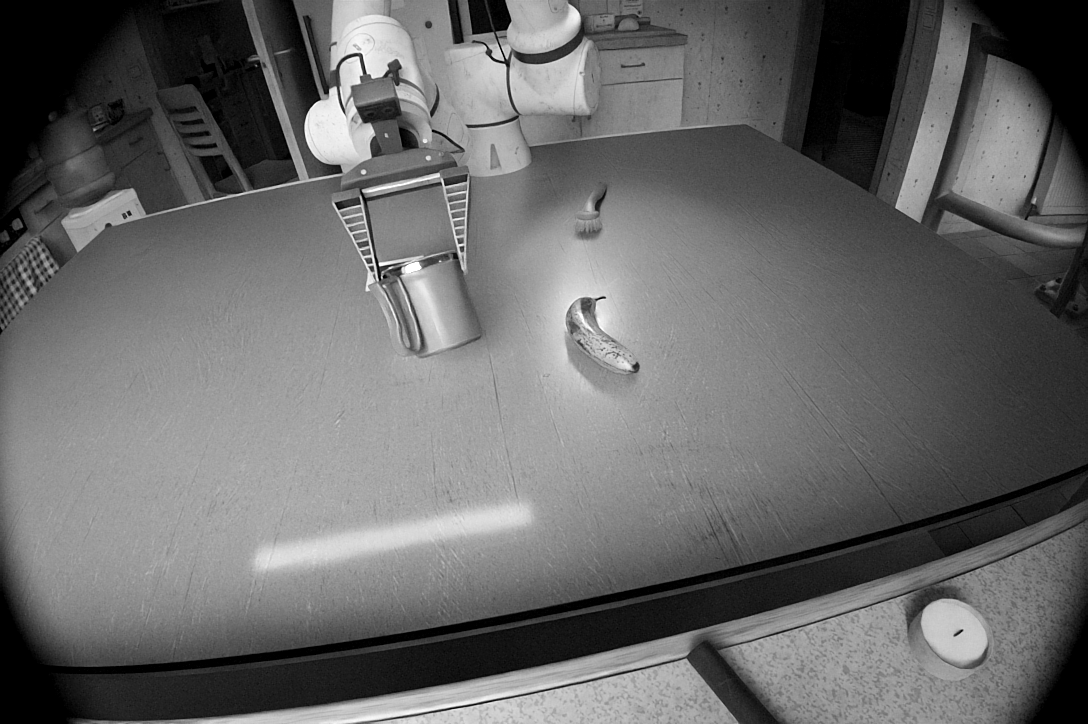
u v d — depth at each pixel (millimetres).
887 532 441
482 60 1062
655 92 2252
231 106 3493
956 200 1842
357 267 904
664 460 518
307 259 952
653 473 507
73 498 535
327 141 729
